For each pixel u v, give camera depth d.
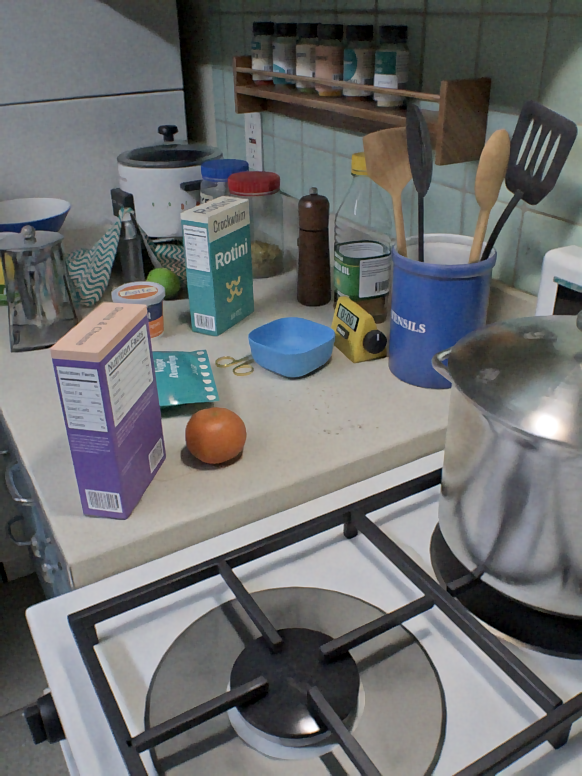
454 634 0.572
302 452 0.756
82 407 0.607
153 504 0.683
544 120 0.733
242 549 0.613
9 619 1.745
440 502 0.620
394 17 0.984
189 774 0.470
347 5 1.066
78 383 0.595
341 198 1.219
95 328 0.619
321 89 1.089
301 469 0.729
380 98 0.972
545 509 0.497
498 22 0.832
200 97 1.614
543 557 0.515
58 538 0.644
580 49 0.748
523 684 0.494
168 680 0.536
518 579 0.536
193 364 0.873
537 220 0.861
